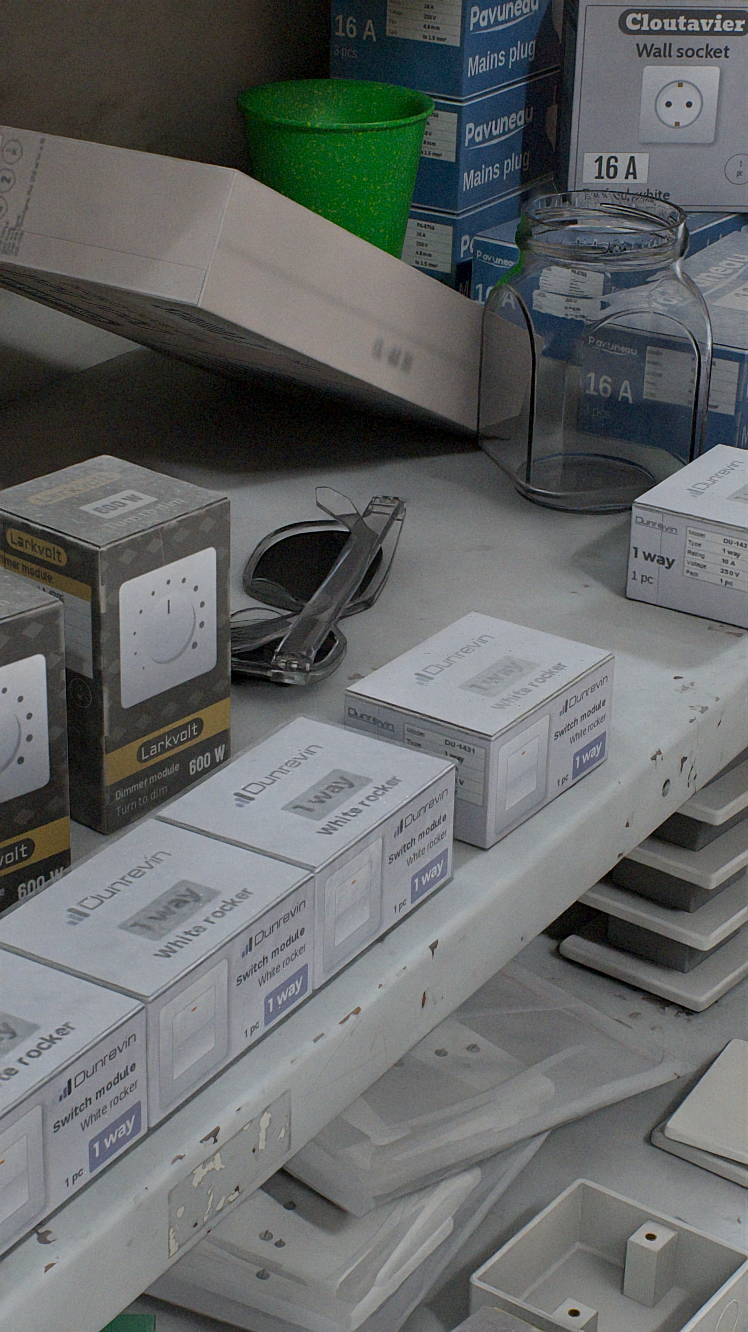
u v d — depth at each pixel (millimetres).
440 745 705
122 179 810
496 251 1095
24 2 1017
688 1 1100
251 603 860
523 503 950
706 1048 1229
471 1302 1016
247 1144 603
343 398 989
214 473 970
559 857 722
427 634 840
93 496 708
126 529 686
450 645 748
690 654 831
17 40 1019
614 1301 1053
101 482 718
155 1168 574
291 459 986
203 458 984
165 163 803
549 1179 1132
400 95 1106
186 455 987
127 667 697
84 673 695
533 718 711
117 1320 945
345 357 875
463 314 941
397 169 1069
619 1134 1164
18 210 829
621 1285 1062
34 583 697
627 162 1129
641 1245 1041
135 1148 580
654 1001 1266
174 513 697
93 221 814
